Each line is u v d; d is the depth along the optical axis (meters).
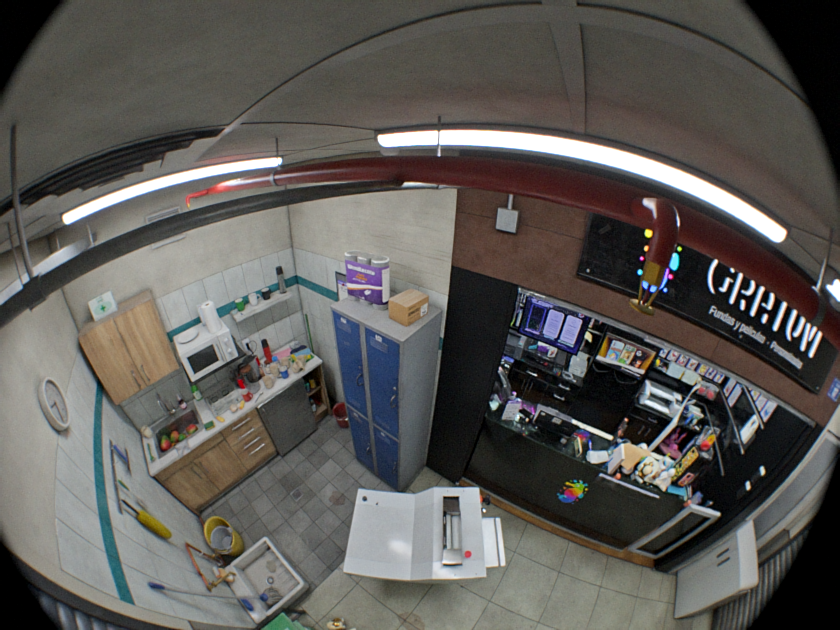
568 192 0.278
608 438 1.557
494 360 1.510
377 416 1.806
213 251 1.819
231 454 1.925
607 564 1.296
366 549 1.277
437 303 1.623
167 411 1.678
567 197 0.283
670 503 0.987
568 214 0.960
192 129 0.321
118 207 1.031
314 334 2.867
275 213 2.197
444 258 1.471
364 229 1.772
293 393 2.369
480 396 1.685
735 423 0.927
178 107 0.206
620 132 0.293
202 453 1.659
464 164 0.352
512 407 1.766
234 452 1.971
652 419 1.828
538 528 1.807
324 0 0.097
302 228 2.251
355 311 1.572
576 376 2.370
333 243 2.045
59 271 0.092
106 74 0.059
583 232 0.946
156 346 1.380
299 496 2.116
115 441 0.947
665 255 0.135
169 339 1.657
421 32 0.148
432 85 0.296
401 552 1.269
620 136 0.314
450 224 1.362
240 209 0.241
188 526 1.299
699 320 0.659
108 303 1.061
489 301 1.390
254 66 0.178
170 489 1.392
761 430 0.558
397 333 1.381
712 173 0.217
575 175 0.267
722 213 0.453
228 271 1.990
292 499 2.075
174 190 1.369
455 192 1.267
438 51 0.188
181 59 0.108
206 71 0.150
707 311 0.621
